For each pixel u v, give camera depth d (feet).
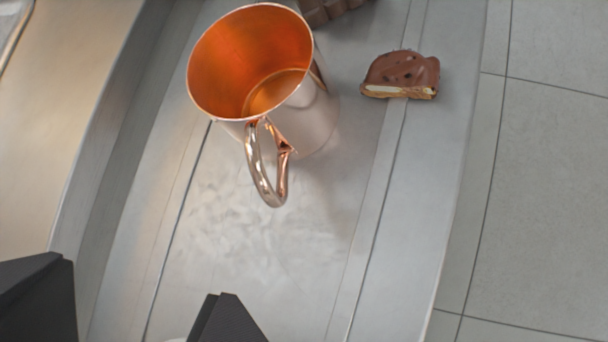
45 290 0.174
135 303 1.091
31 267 0.177
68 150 1.075
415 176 0.995
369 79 1.009
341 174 1.044
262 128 0.865
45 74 1.206
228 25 0.961
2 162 1.154
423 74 0.981
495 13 4.057
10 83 1.260
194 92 0.924
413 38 1.087
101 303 1.120
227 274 1.047
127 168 1.305
